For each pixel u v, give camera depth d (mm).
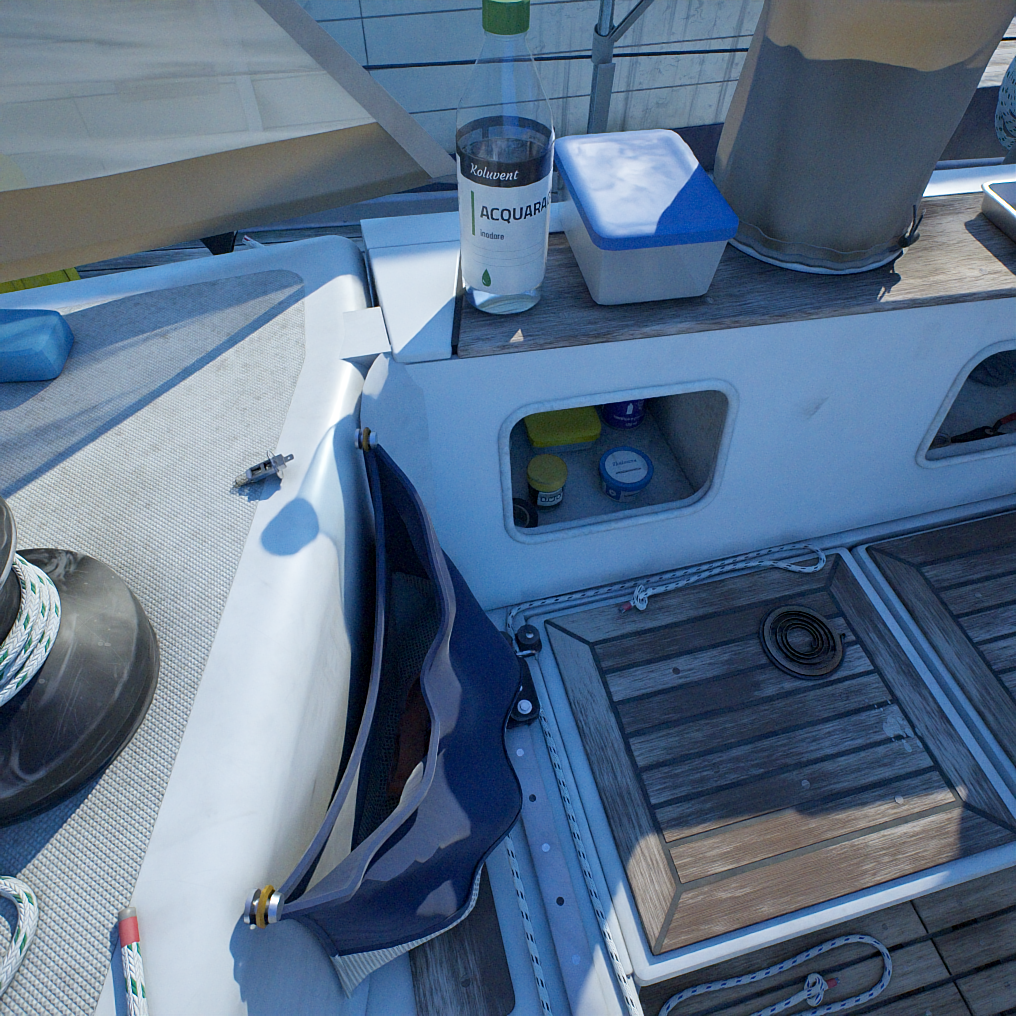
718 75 2235
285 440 577
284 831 440
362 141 717
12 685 361
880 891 703
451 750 629
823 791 755
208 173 663
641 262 650
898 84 597
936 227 789
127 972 345
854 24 572
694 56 2169
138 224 667
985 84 2245
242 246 1241
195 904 373
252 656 459
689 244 642
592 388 712
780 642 864
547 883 685
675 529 876
